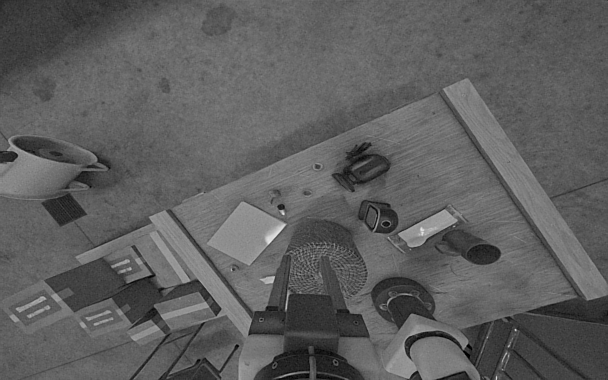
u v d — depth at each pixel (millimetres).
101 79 1363
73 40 1346
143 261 1105
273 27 1223
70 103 1405
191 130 1351
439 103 528
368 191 574
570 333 1008
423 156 548
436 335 414
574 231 1216
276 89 1268
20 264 1619
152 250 1061
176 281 1072
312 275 410
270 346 115
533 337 893
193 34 1271
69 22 1333
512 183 520
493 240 560
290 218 605
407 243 569
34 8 1342
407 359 427
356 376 100
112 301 1149
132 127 1386
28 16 1353
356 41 1192
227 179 1372
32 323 916
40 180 1152
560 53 1107
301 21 1205
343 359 108
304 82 1247
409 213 571
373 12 1164
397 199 569
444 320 602
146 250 1065
